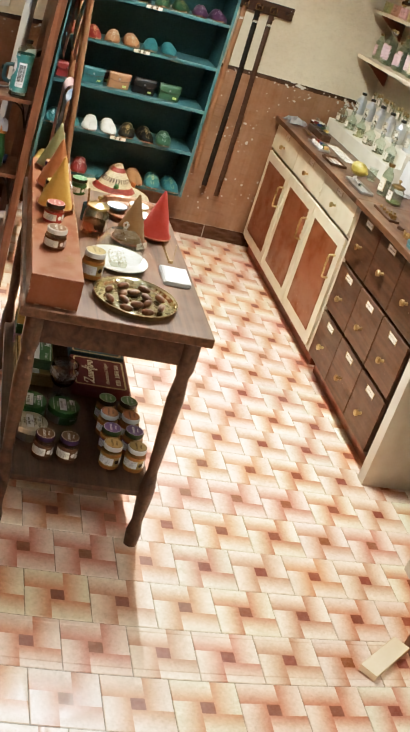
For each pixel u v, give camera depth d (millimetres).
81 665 2350
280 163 5186
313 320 4364
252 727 2322
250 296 5048
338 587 2979
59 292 2355
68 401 3005
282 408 3993
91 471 2782
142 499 2766
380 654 2690
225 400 3908
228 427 3710
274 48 5136
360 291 3912
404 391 3403
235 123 5340
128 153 5313
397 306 3563
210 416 3748
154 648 2490
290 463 3601
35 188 2903
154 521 3016
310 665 2604
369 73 5310
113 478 2785
